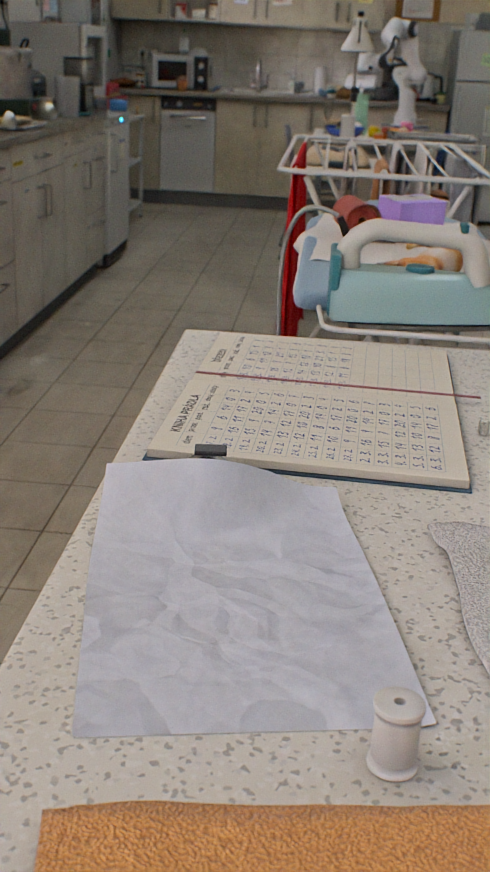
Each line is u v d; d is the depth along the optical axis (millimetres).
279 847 456
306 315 4857
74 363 3970
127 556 728
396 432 963
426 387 1108
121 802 486
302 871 443
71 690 576
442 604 686
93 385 3729
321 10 7490
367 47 4963
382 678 601
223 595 682
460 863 451
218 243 6514
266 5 7475
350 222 1828
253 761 526
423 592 701
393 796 506
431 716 564
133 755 526
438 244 1348
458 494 860
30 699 567
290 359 1183
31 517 2683
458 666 617
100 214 5321
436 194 5020
